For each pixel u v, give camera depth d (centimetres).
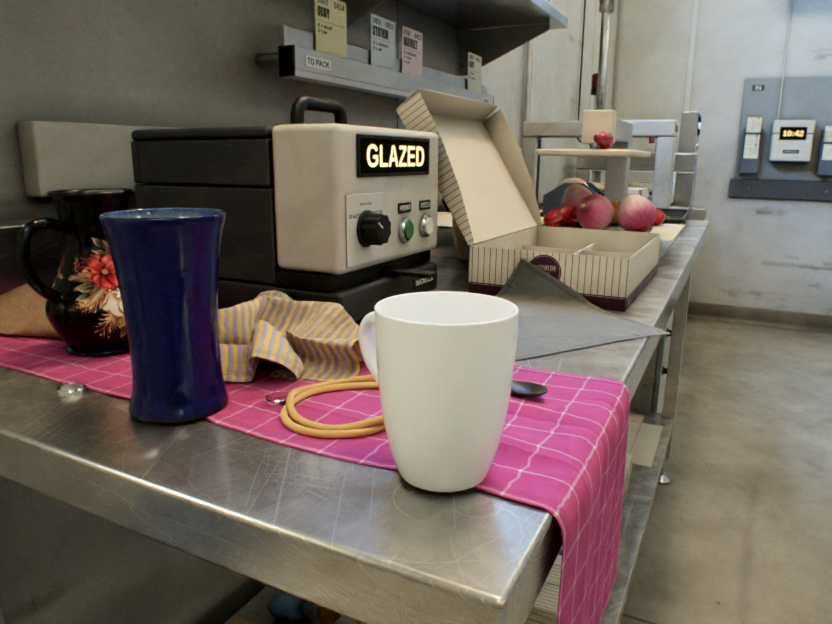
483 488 34.9
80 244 55.4
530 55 259.2
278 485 35.4
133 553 107.8
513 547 29.9
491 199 98.8
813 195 392.1
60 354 58.0
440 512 32.9
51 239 81.2
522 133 246.0
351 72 124.4
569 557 34.7
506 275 83.0
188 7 104.7
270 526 31.7
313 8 134.3
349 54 126.6
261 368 54.6
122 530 105.2
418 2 164.7
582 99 359.5
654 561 172.0
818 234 397.4
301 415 44.9
